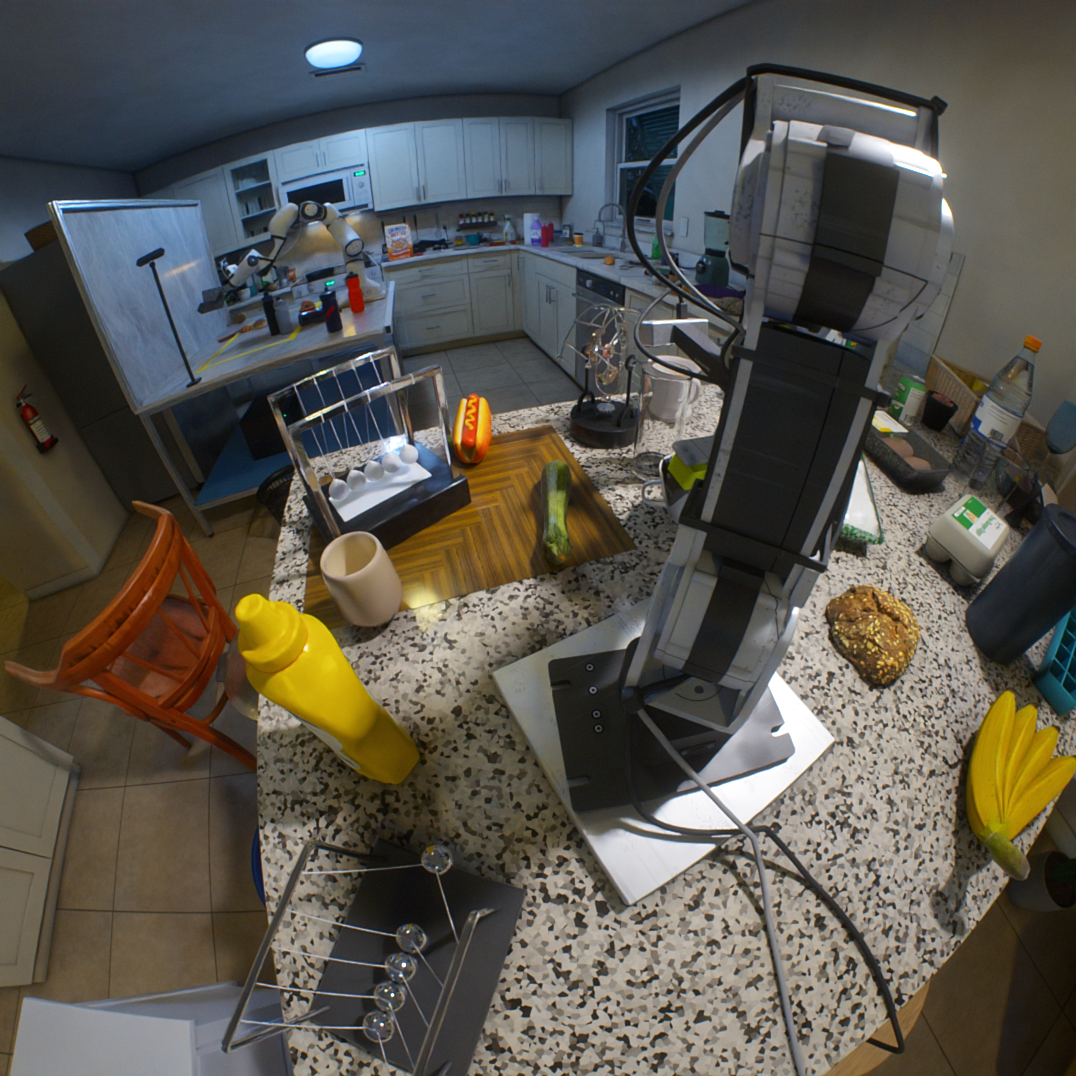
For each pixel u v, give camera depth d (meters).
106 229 0.892
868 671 0.331
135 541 1.824
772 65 0.095
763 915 0.205
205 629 0.840
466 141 2.477
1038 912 0.504
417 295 3.101
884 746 0.285
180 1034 0.209
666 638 0.208
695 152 1.632
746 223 0.110
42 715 0.971
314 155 2.129
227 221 2.180
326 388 2.558
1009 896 0.573
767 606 0.188
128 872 0.680
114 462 1.722
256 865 0.554
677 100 1.645
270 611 0.184
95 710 1.059
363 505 0.468
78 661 0.478
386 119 2.298
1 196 0.670
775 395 0.148
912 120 0.081
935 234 0.071
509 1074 0.133
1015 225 0.556
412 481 0.498
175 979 0.504
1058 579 0.237
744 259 0.127
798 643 0.374
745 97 0.107
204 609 0.967
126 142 1.169
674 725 0.244
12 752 0.580
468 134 2.436
